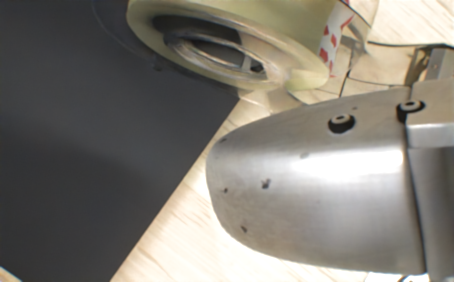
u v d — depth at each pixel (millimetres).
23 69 219
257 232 106
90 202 220
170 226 229
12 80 218
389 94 102
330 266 104
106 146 223
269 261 236
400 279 245
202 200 233
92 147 222
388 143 94
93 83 224
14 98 218
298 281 238
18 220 214
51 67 221
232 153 106
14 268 213
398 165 93
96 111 223
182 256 229
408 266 99
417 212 95
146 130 226
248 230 107
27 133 218
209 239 232
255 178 102
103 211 220
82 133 221
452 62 202
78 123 221
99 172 221
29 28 221
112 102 225
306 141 99
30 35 221
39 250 215
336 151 96
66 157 220
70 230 218
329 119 101
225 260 232
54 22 223
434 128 90
